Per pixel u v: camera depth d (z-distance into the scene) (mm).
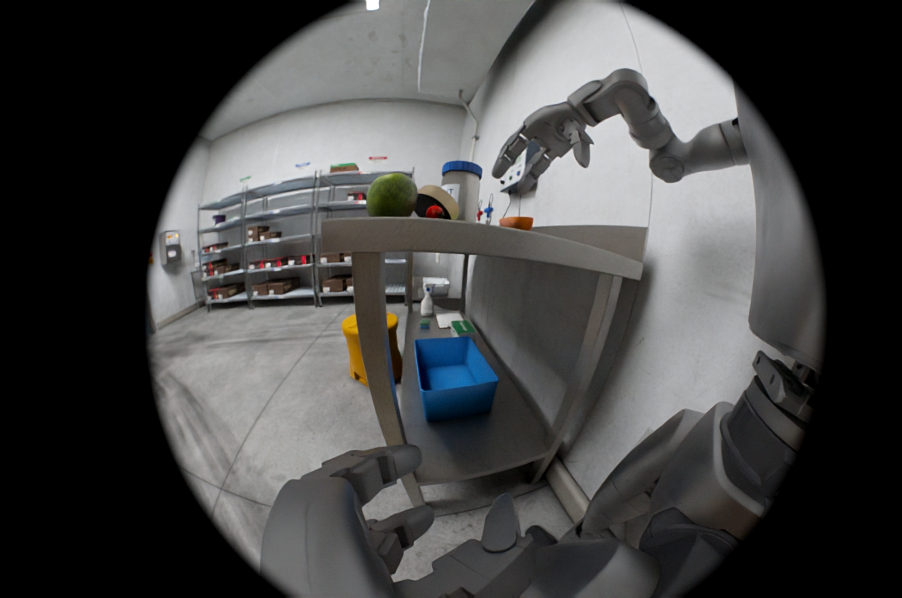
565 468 610
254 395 679
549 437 563
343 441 689
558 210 683
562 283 700
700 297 261
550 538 400
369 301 238
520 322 1011
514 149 240
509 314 1130
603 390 515
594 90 131
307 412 759
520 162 776
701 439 81
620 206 428
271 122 1110
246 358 916
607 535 208
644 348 397
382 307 251
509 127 989
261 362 954
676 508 58
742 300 174
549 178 706
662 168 186
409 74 1346
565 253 273
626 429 418
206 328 976
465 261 1640
